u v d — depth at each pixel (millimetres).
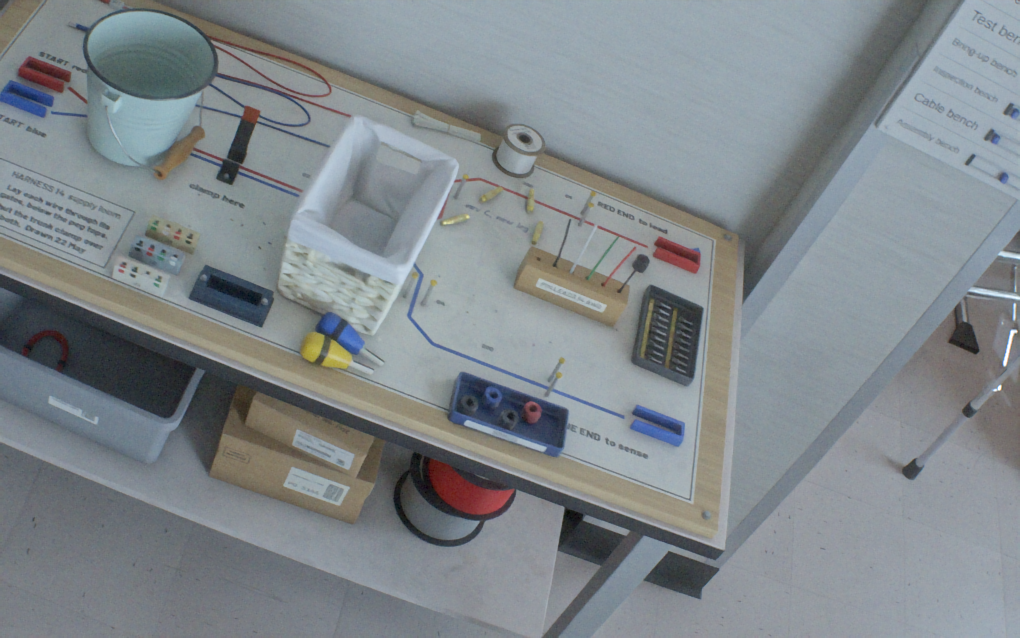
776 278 2064
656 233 2026
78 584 2205
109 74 1741
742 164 2037
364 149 1755
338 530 2220
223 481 2198
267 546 2159
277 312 1661
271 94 1919
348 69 2036
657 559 1801
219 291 1643
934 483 3156
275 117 1890
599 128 2037
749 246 2148
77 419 2109
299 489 2185
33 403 2108
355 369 1648
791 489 2408
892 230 1959
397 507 2290
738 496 2448
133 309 1581
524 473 1661
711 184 2074
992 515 3159
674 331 1895
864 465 3107
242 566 2355
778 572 2797
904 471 3135
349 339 1643
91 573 2229
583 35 1925
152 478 2150
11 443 2096
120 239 1642
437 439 1647
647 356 1839
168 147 1736
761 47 1885
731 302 1986
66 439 2133
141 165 1673
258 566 2367
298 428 2098
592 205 1940
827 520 2947
